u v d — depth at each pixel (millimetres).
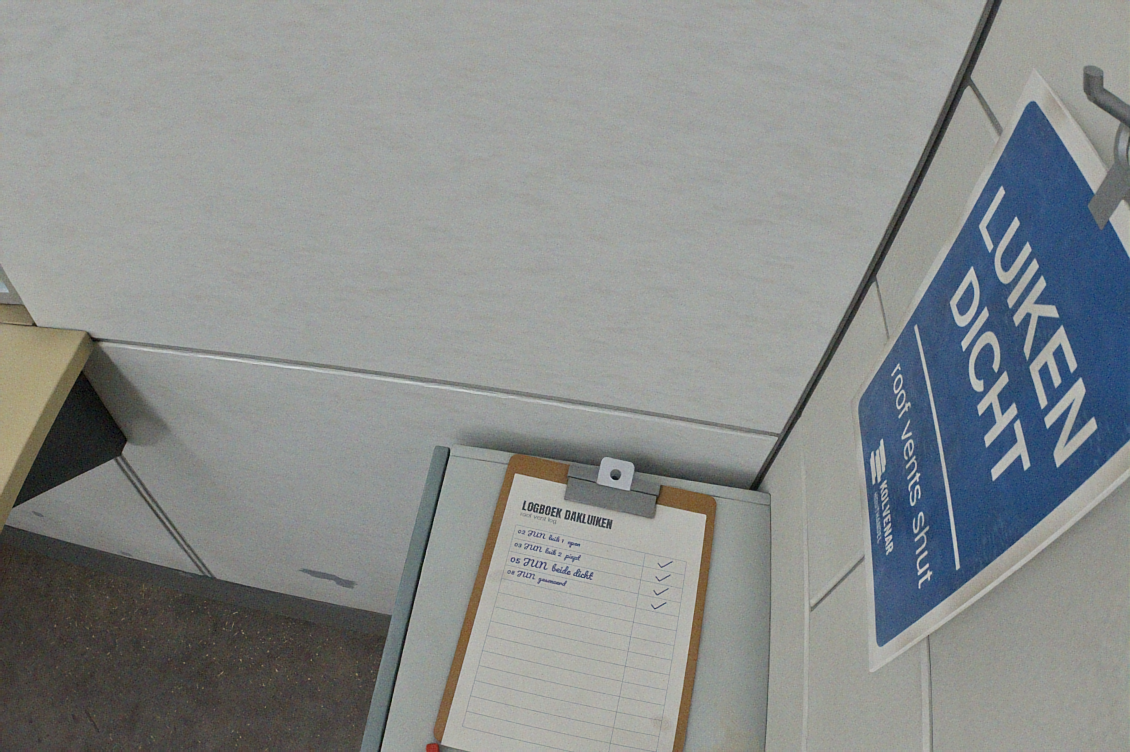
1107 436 212
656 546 756
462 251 624
